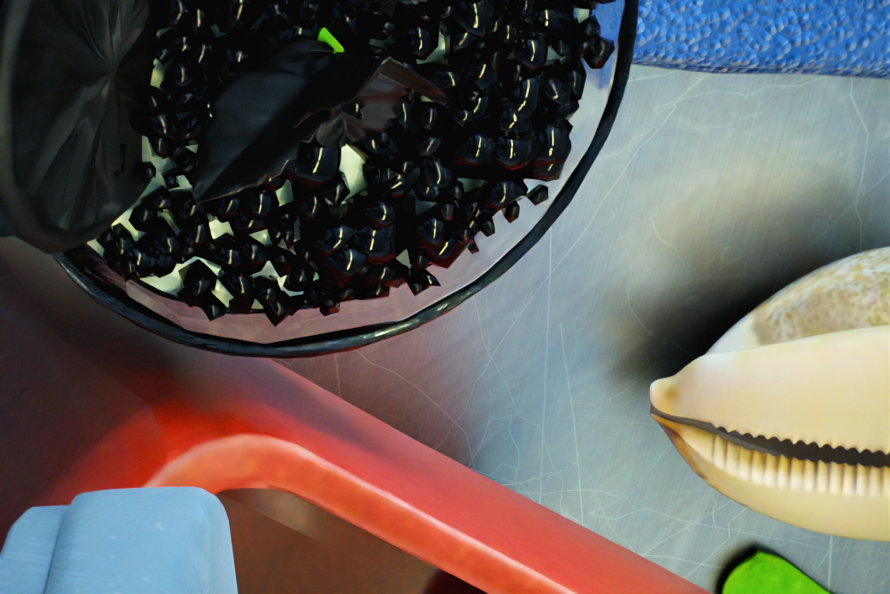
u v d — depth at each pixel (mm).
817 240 452
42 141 206
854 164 448
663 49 404
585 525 461
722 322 452
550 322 436
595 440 452
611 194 429
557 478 453
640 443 457
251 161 214
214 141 216
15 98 197
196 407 233
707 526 474
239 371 256
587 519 460
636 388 451
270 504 425
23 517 119
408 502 237
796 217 448
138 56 217
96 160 218
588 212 428
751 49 410
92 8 207
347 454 242
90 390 250
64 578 111
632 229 434
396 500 235
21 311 294
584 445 452
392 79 218
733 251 446
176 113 225
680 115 427
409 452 284
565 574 257
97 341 262
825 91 438
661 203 434
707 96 428
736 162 437
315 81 216
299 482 229
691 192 436
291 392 269
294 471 228
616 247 434
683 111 427
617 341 444
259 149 214
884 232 458
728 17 406
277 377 280
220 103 216
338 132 224
